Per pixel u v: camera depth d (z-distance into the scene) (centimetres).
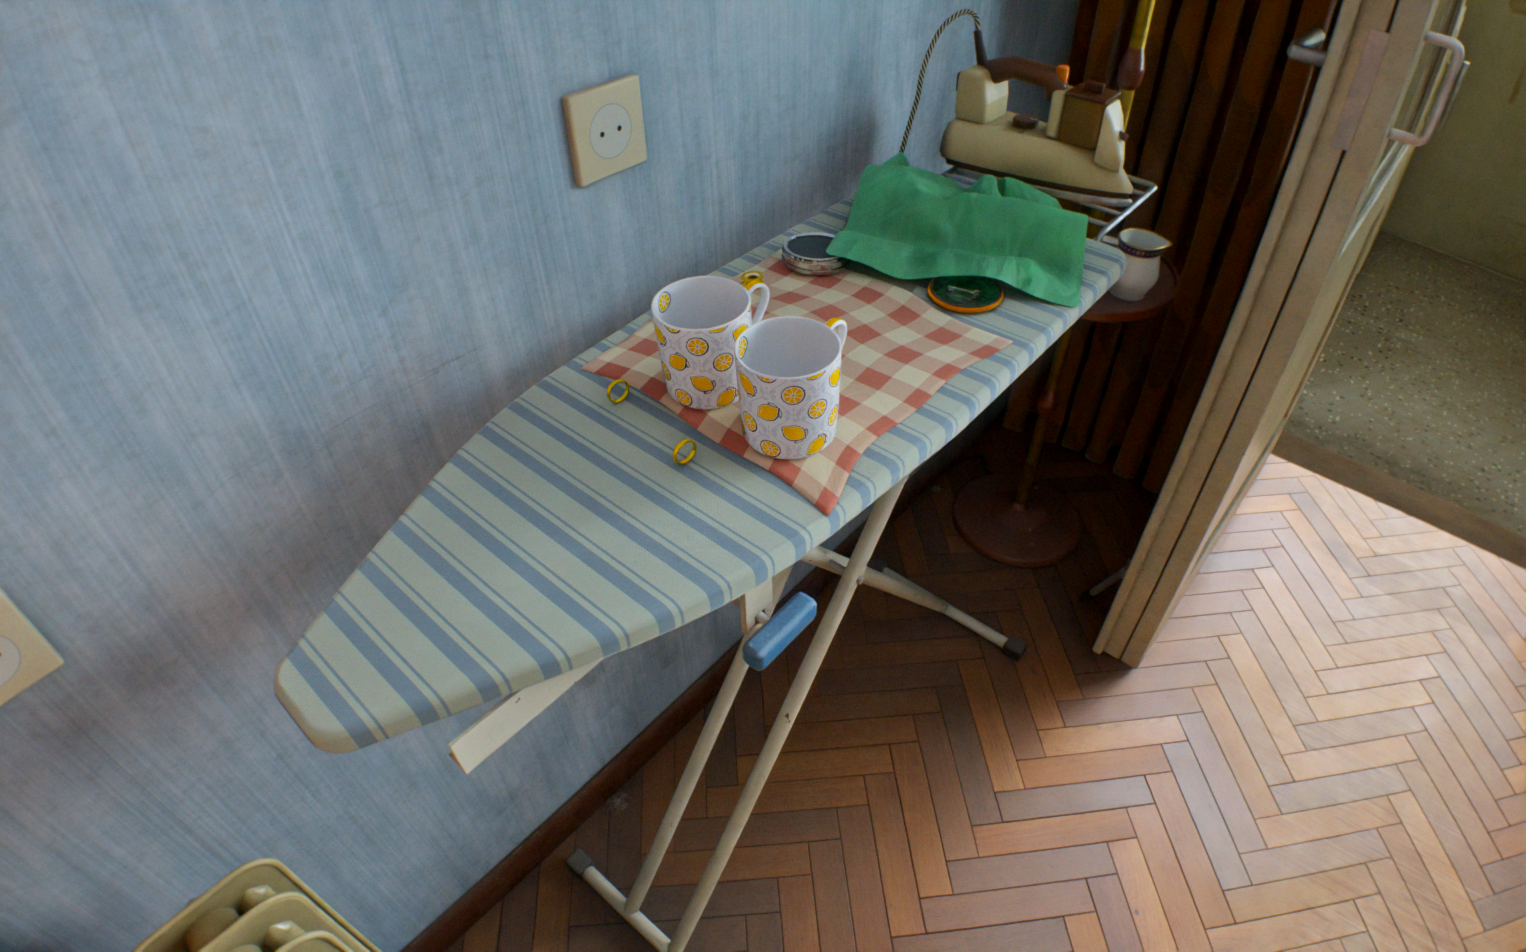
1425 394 210.8
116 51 43.5
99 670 58.7
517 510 60.7
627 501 61.2
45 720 56.4
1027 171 100.7
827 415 62.3
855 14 95.2
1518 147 242.8
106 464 53.5
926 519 177.8
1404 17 73.2
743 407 62.9
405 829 96.7
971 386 71.3
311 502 68.3
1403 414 204.2
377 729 48.0
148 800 66.6
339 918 75.3
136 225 48.8
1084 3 140.6
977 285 83.0
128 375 52.3
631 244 84.2
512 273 74.4
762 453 64.5
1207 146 141.6
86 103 43.5
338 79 54.9
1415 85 127.8
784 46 88.5
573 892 120.0
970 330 77.7
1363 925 111.9
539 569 56.4
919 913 117.4
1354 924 112.1
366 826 90.9
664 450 65.5
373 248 62.9
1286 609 157.8
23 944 60.1
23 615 51.9
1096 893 118.6
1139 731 139.0
